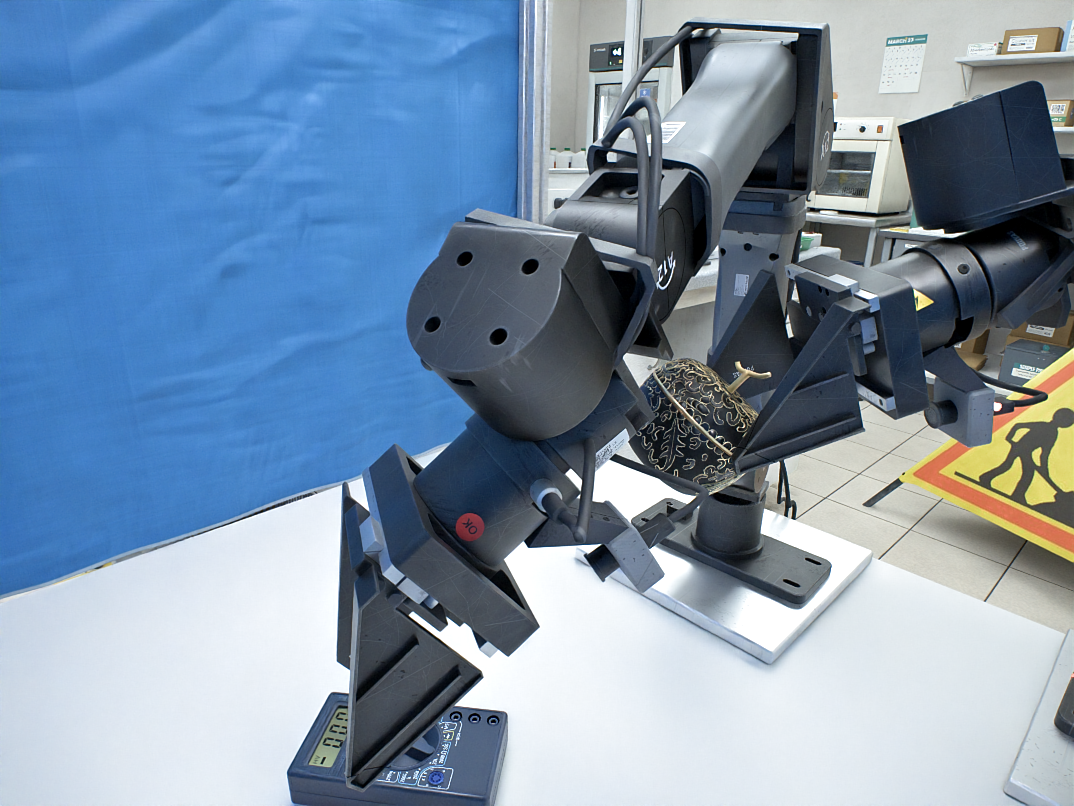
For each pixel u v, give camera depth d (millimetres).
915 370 347
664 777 442
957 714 495
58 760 440
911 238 3105
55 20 518
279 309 712
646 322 310
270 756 450
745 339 429
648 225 268
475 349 229
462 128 810
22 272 544
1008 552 2162
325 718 448
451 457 300
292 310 723
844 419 359
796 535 704
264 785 429
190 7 579
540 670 532
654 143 271
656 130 273
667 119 388
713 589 614
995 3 3235
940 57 3457
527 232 244
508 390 237
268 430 738
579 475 301
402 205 780
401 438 870
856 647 563
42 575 610
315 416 773
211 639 555
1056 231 346
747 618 576
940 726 484
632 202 318
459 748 428
